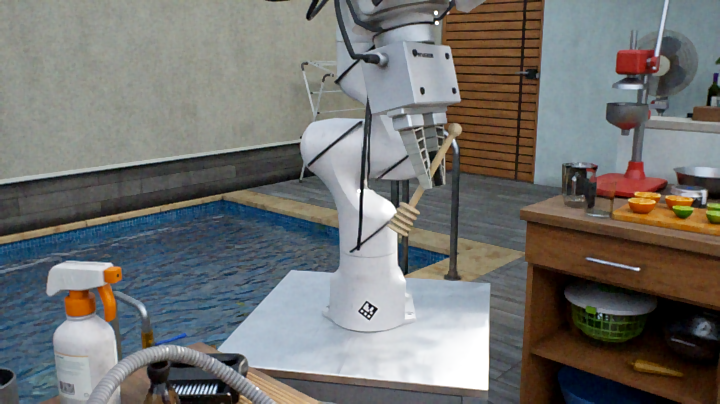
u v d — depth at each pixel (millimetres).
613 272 1609
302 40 5934
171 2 4906
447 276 3490
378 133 1132
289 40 5819
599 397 2028
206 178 5415
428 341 1164
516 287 3344
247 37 5474
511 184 5916
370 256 1186
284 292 1401
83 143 4567
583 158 5583
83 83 4503
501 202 5216
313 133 1175
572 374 2044
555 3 5518
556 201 1817
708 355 1692
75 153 4536
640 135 1990
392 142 1126
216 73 5299
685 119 2046
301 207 5061
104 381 612
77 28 4416
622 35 5192
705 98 4864
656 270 1538
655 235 1506
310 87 6095
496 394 2304
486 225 4531
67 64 4403
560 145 5704
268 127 5791
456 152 3315
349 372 1052
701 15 4789
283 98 5870
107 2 4543
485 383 1016
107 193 4785
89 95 4547
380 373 1048
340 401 1057
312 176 6310
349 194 1169
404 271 3692
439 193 5548
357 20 544
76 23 4406
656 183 1941
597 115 5438
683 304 2086
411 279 1479
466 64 6233
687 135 2003
